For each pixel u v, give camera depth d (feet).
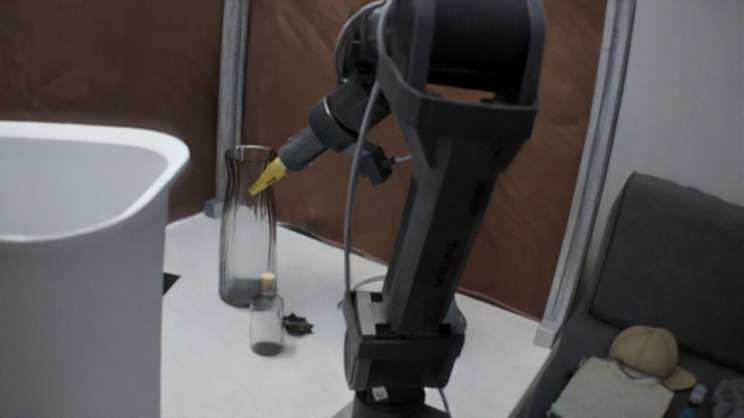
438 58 1.172
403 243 1.398
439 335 1.699
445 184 1.232
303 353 2.460
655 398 4.135
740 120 5.097
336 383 2.304
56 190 1.485
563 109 2.492
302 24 3.102
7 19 2.119
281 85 3.267
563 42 2.402
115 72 2.744
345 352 1.770
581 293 6.684
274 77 3.264
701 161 5.474
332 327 2.654
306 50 3.141
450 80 1.374
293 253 3.249
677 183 5.696
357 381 1.650
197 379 2.228
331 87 3.106
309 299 2.846
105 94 2.728
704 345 4.937
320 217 3.394
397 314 1.521
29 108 2.381
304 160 2.262
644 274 5.196
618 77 2.208
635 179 5.319
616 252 5.333
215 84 3.352
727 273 4.735
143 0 2.757
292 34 3.142
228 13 3.164
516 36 1.148
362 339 1.563
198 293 2.788
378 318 1.596
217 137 3.464
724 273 4.751
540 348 2.627
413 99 1.149
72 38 2.460
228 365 2.332
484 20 1.132
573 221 2.496
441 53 1.160
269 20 3.176
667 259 5.051
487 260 2.940
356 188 3.228
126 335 1.171
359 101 2.192
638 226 5.176
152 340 1.369
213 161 3.546
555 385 4.619
